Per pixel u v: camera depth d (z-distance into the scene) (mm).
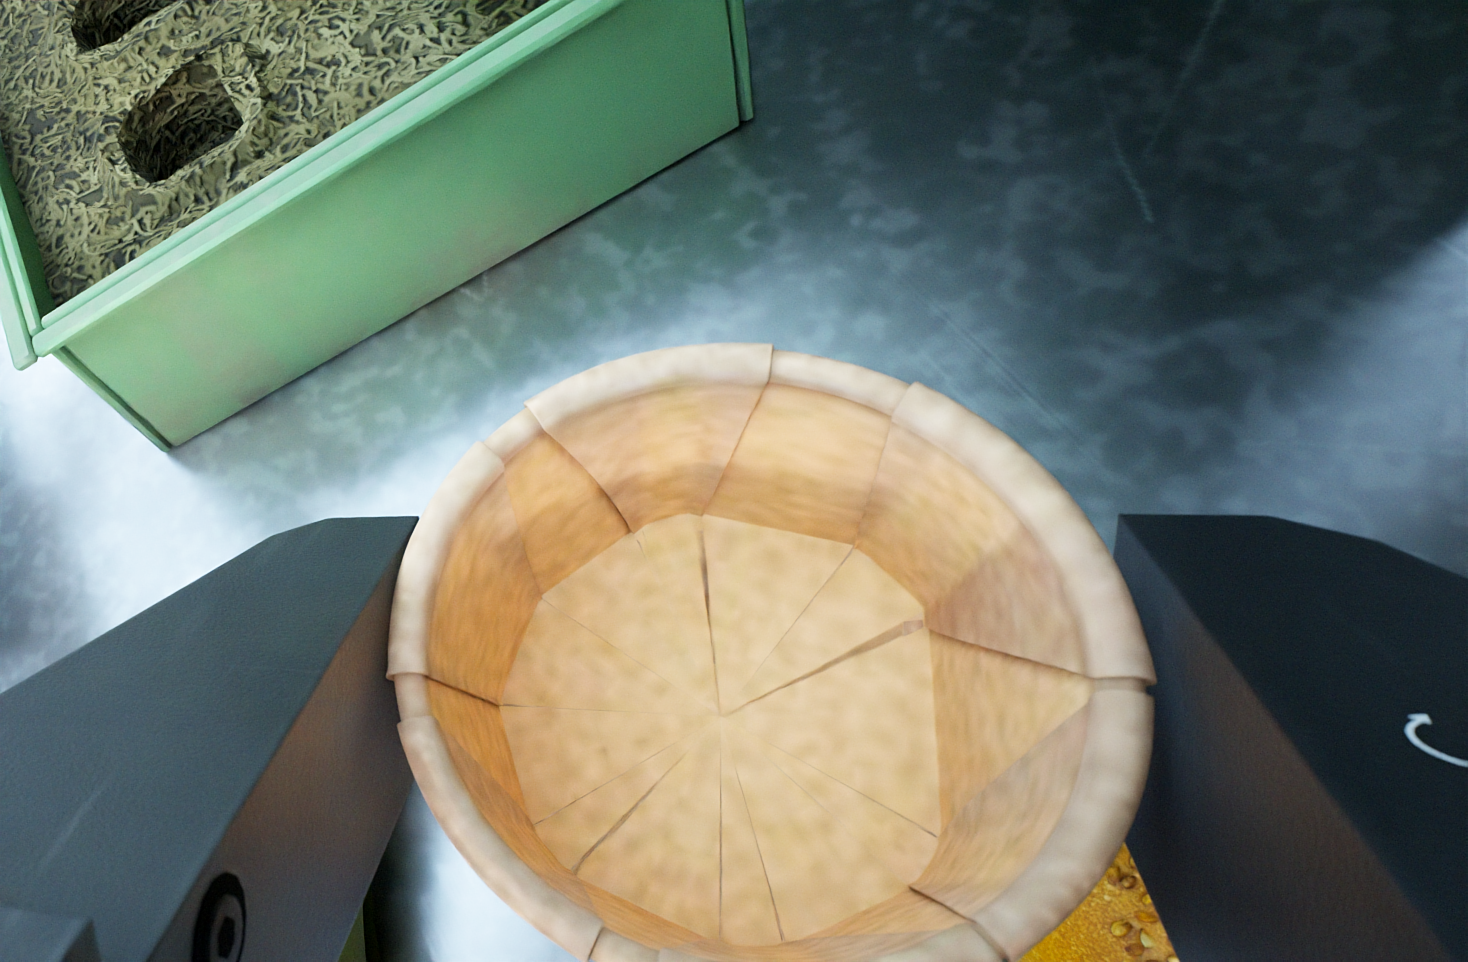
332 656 94
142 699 94
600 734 131
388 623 109
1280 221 166
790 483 119
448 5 209
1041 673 93
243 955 77
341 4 221
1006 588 97
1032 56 195
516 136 204
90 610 249
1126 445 165
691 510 134
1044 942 131
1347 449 151
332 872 94
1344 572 77
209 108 245
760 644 127
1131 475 163
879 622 122
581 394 109
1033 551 91
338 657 95
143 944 66
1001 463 90
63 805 81
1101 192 180
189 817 77
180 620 107
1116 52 188
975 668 106
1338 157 165
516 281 229
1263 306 163
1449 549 141
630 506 130
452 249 225
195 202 222
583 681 134
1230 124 174
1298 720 64
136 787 81
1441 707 62
